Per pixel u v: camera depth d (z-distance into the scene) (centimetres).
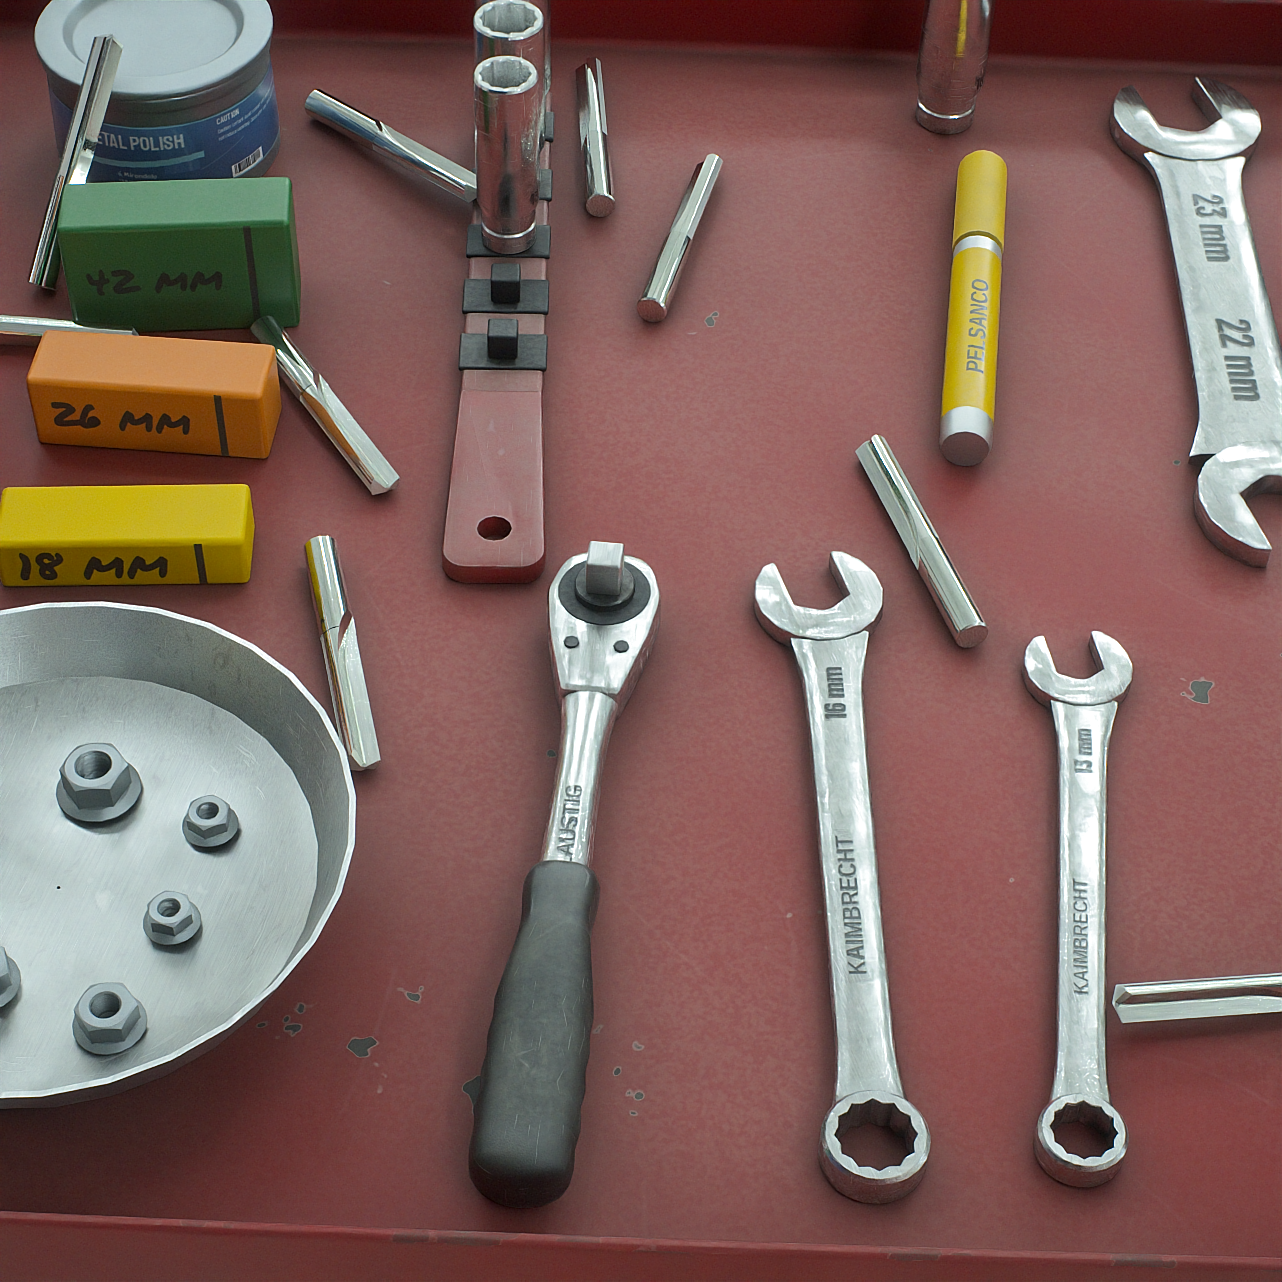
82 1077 55.3
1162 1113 57.1
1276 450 71.6
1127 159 82.5
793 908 60.9
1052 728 65.1
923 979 59.5
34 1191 55.0
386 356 74.6
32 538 66.5
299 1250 51.6
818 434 72.7
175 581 67.7
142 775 61.8
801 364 74.9
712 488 71.1
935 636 67.3
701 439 72.5
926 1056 58.0
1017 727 65.1
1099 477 71.8
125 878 59.6
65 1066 55.7
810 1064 57.8
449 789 63.2
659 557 69.1
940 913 60.9
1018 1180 55.8
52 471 70.9
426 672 65.9
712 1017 58.6
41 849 60.1
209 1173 55.4
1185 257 77.9
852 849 61.3
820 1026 58.5
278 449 71.7
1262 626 67.9
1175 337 76.2
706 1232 54.7
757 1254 51.2
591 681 63.8
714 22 85.5
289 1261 52.0
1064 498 71.2
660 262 76.5
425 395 73.5
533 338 74.3
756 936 60.3
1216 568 69.4
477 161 74.8
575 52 85.9
